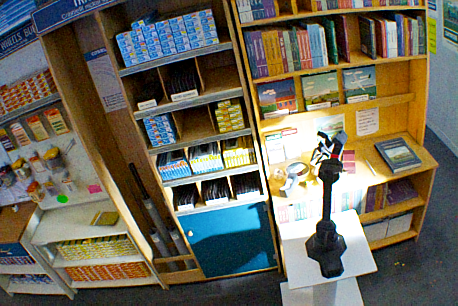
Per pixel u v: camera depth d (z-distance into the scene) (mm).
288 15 1404
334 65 1558
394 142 1908
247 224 1931
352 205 1936
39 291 2307
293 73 1565
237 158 1682
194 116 1795
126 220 1883
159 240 2107
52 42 1310
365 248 1456
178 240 2106
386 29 1443
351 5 1374
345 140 1537
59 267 2165
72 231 2020
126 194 1976
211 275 2218
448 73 2590
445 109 2827
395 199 1976
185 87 1445
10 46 1500
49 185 2043
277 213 1825
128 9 1510
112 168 1845
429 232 2158
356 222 1608
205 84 1557
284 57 1531
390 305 1782
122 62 1427
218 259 2112
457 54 2327
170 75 1504
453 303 1593
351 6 1377
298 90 1844
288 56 1534
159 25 1263
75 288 2388
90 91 1705
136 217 2054
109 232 1948
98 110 1782
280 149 2004
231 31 1288
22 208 2174
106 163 1774
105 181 1715
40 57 1580
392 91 1863
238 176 1915
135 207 2077
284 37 1476
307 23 1482
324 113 1840
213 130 1616
